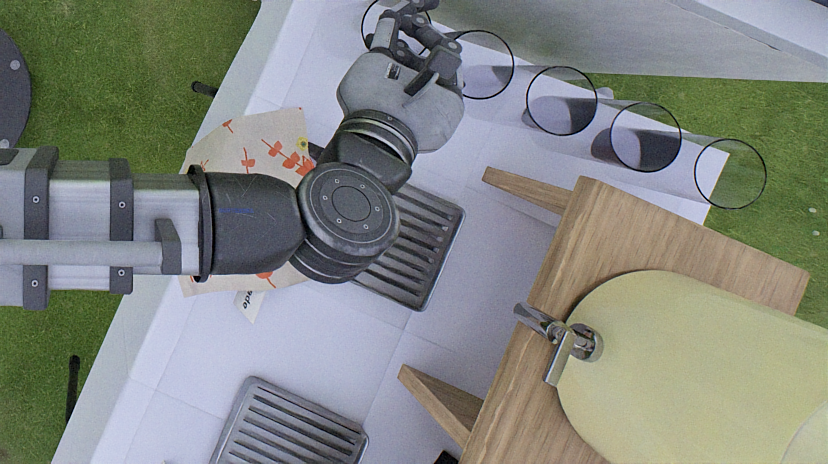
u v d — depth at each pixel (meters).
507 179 0.700
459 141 0.745
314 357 0.738
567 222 0.593
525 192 0.666
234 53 1.512
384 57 0.465
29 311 1.497
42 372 1.490
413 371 0.720
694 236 0.578
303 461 0.715
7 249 0.337
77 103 1.515
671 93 1.480
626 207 0.580
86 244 0.340
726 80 1.487
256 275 0.704
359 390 0.735
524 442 0.574
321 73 0.751
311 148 0.724
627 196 0.581
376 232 0.368
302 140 0.736
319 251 0.381
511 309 0.736
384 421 0.733
